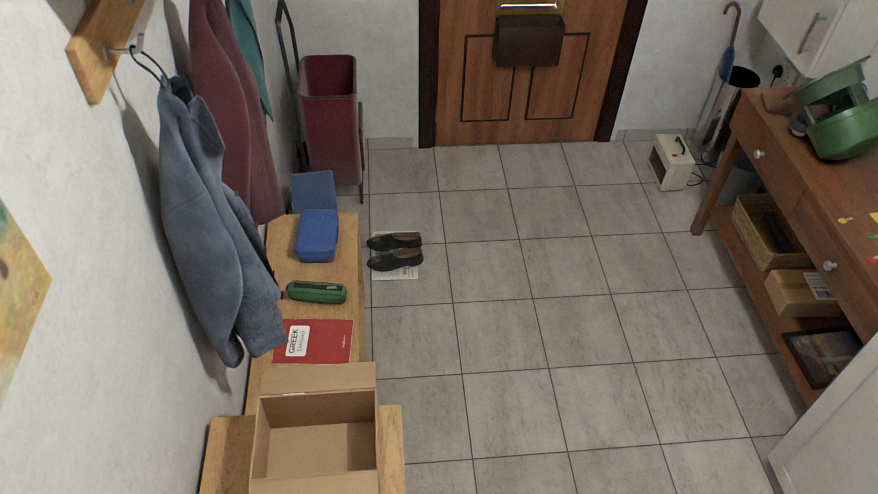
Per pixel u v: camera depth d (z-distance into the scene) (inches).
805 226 88.13
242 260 54.76
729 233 114.34
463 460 92.30
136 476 45.63
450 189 129.80
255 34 71.60
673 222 125.70
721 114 128.89
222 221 51.77
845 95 89.72
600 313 110.48
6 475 30.53
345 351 82.39
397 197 127.75
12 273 30.43
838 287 82.20
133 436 45.44
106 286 42.23
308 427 61.88
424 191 129.16
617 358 104.58
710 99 130.03
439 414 96.94
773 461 89.42
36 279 32.47
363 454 60.28
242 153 62.89
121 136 45.78
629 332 108.06
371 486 52.80
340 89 119.45
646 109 136.62
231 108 59.71
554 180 132.65
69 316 37.20
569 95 131.78
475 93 129.26
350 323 85.29
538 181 132.28
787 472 86.84
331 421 61.75
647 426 96.79
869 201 85.06
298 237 91.53
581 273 116.28
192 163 47.39
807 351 97.79
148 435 48.19
